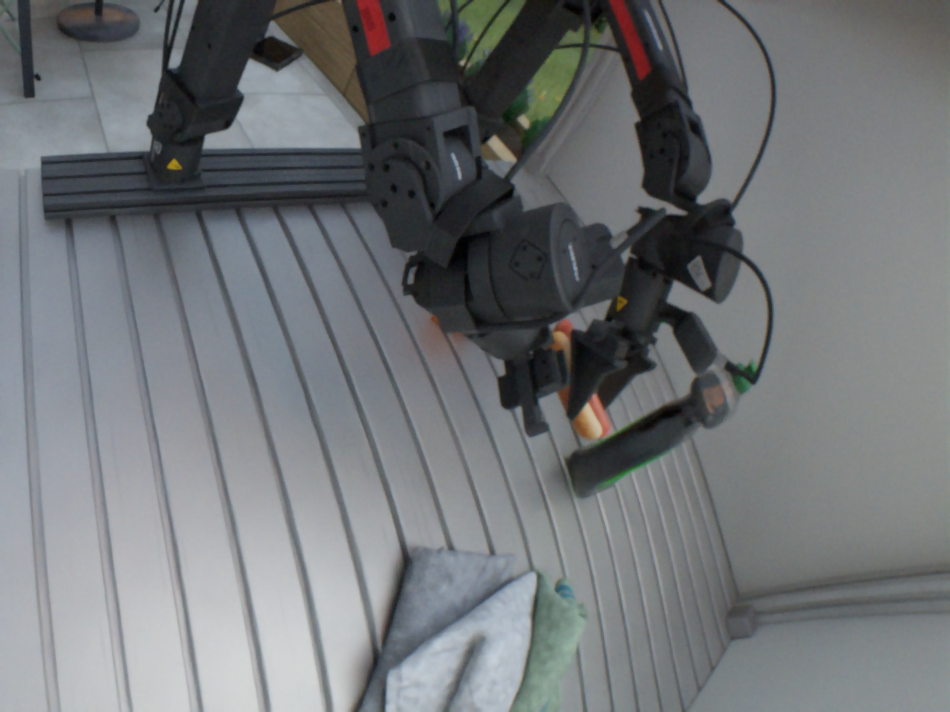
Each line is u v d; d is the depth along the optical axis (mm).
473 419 407
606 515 296
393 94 243
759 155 111
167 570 337
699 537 211
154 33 2454
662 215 148
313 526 354
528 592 237
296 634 294
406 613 274
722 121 268
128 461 398
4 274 527
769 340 87
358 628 289
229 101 462
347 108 2067
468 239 233
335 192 594
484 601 246
